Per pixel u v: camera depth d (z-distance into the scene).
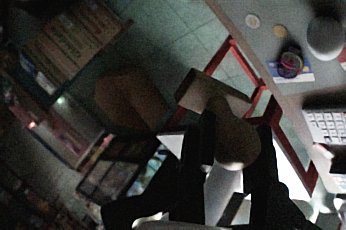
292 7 0.337
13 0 1.640
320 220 2.230
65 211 3.454
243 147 0.135
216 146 0.142
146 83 2.146
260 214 0.144
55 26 1.406
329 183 0.628
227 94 0.177
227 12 0.413
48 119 3.376
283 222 0.119
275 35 0.396
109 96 2.566
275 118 0.578
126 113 2.677
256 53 0.450
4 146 3.404
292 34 0.375
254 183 0.145
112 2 1.658
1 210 3.037
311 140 0.544
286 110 0.521
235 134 0.137
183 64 1.816
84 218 4.057
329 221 2.140
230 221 1.808
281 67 0.430
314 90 0.436
